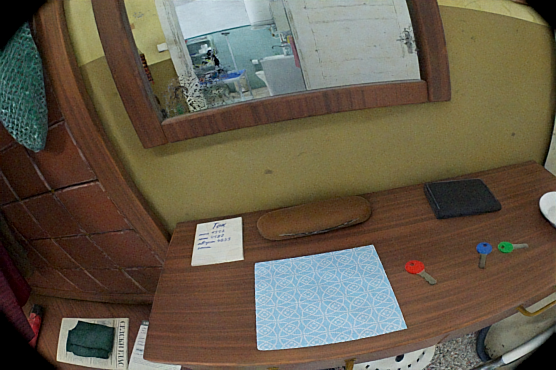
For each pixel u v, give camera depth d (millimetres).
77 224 470
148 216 458
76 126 341
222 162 428
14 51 212
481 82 358
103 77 322
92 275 584
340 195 483
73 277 596
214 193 464
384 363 543
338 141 418
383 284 305
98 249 516
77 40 275
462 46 320
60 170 388
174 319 299
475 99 378
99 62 306
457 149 438
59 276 599
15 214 444
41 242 503
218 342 263
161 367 470
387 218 411
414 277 303
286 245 400
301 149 423
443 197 401
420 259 326
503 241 309
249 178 450
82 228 476
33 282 646
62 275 597
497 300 232
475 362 622
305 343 250
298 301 306
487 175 451
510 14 267
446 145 432
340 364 298
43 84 273
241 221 462
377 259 343
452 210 371
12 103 262
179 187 452
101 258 536
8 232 454
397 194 459
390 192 468
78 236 491
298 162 437
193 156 418
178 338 270
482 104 383
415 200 435
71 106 320
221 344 260
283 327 274
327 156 433
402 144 427
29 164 372
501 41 306
